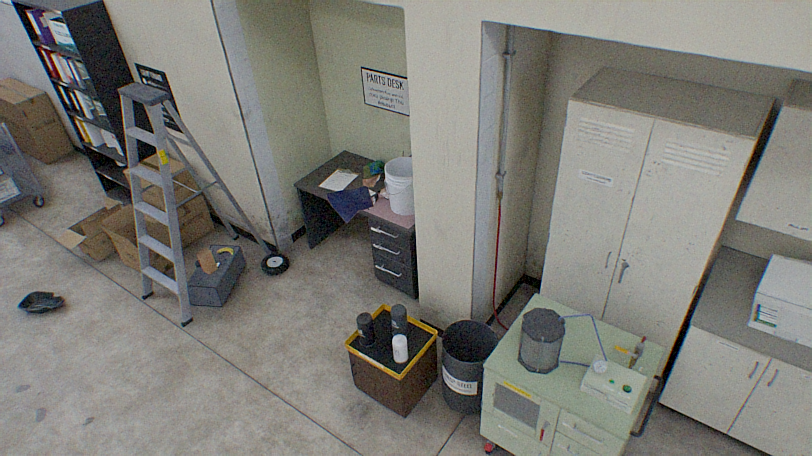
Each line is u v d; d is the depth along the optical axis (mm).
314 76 4654
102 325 4449
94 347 4265
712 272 3274
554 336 2636
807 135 2438
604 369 2653
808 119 2402
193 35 3950
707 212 2734
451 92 2825
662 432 3439
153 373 4031
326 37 4402
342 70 4498
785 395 2903
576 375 2774
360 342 3516
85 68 4517
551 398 2676
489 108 2890
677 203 2804
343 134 4940
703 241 2832
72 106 5282
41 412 3815
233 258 4678
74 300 4703
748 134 2460
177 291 4284
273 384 3894
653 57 2983
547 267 3599
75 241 4900
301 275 4796
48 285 4878
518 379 2775
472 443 3451
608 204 3055
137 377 4010
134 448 3555
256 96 4212
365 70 4323
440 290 3828
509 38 2749
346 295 4567
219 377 3969
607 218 3110
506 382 2822
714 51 1998
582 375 2772
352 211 4288
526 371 2811
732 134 2475
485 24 2544
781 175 2592
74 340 4335
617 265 3247
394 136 4553
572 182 3120
